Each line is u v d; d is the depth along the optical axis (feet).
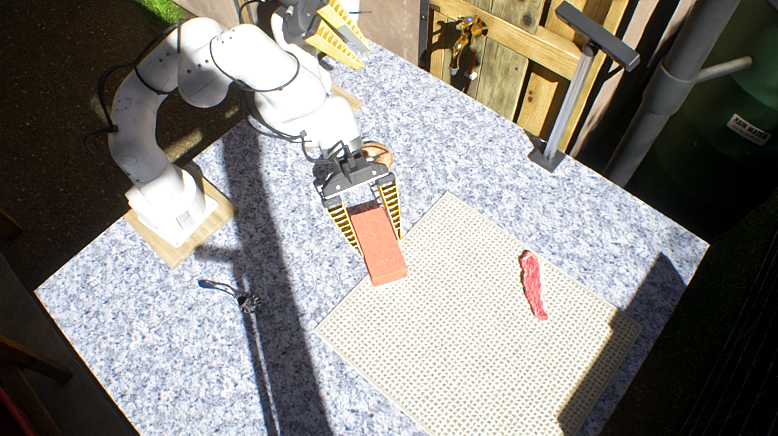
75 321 3.182
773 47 3.192
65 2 9.307
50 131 7.510
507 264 3.264
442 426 2.769
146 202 3.282
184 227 3.367
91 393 5.398
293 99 2.649
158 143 7.257
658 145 4.808
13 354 4.586
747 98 3.559
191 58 2.457
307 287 3.250
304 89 2.647
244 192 3.653
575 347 2.961
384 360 2.978
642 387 5.205
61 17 9.053
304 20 2.617
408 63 4.270
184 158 7.087
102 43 8.543
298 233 3.459
